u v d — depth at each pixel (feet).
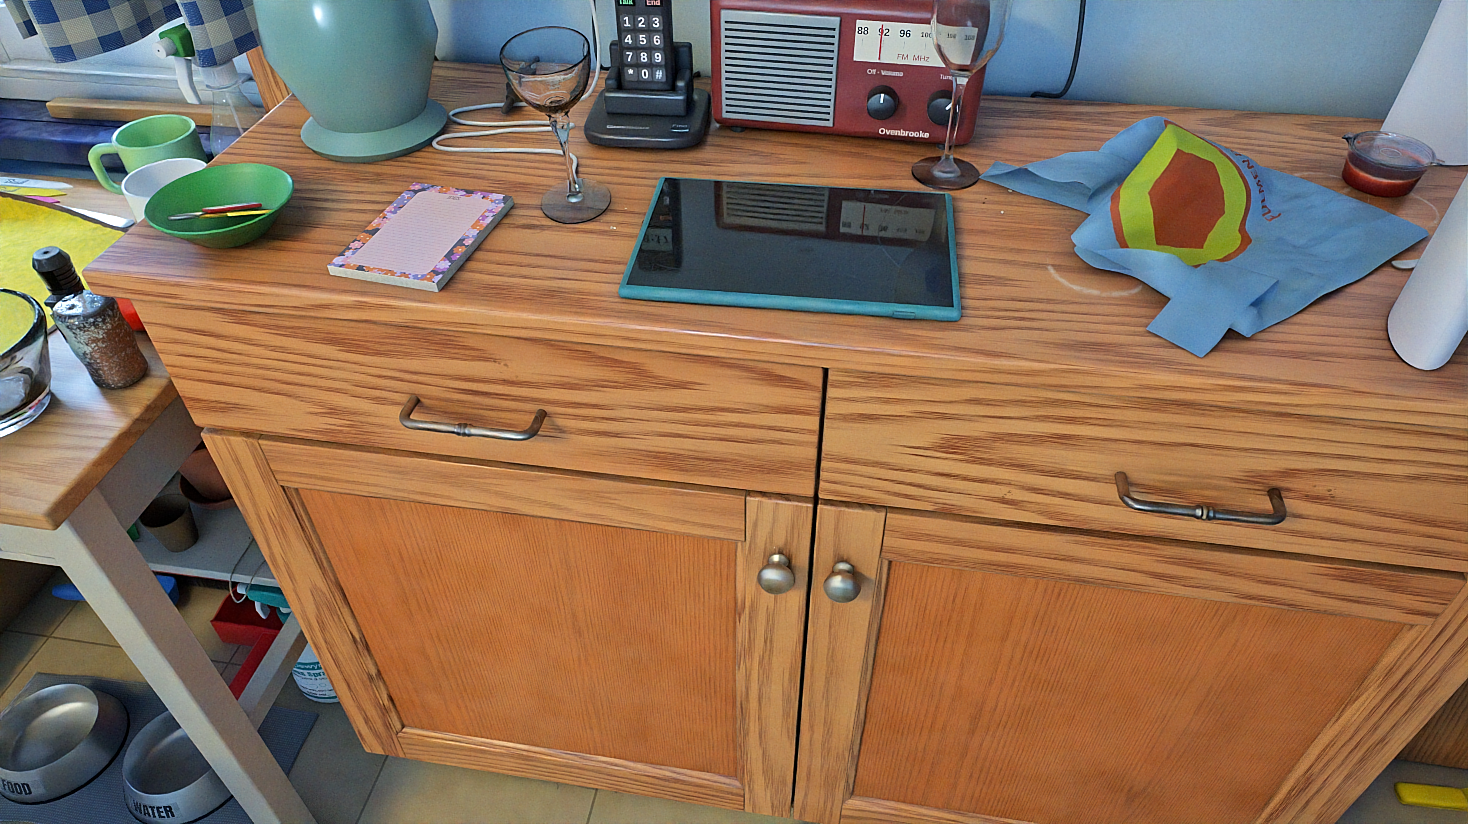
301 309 2.341
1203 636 2.729
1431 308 1.995
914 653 3.006
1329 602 2.510
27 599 5.064
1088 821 3.522
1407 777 4.320
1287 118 2.969
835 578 2.652
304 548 3.112
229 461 2.870
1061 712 3.090
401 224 2.482
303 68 2.572
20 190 3.723
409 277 2.301
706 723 3.498
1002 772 3.392
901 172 2.727
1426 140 2.700
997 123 2.955
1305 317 2.205
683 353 2.242
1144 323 2.192
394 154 2.794
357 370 2.521
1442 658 2.582
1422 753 4.317
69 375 2.896
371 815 4.217
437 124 2.890
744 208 2.518
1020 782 3.417
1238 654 2.756
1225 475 2.280
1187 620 2.694
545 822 4.190
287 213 2.578
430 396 2.542
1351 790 3.063
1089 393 2.129
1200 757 3.132
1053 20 2.985
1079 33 2.927
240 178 2.589
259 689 3.705
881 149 2.832
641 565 2.933
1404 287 2.142
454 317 2.277
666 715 3.506
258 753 3.656
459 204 2.556
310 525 3.058
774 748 3.477
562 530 2.881
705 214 2.497
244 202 2.587
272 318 2.445
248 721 3.571
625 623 3.155
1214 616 2.665
